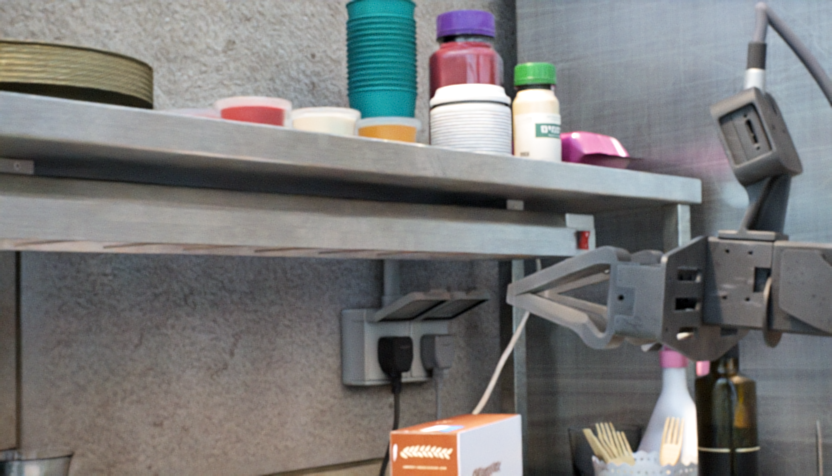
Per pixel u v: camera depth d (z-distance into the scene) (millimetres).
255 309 1459
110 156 958
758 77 661
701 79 1574
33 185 945
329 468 1541
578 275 683
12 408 1223
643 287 617
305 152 1043
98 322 1300
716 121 655
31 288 1244
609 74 1663
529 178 1274
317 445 1522
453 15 1434
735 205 1539
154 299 1354
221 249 1253
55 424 1257
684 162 1586
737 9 1544
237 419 1431
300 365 1508
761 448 1508
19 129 847
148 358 1344
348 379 1546
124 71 957
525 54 1754
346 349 1549
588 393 1671
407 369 1541
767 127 642
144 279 1346
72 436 1270
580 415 1678
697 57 1578
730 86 1548
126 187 1011
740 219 1534
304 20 1542
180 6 1401
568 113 1704
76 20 1300
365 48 1392
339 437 1550
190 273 1392
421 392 1667
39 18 1267
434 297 1512
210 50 1430
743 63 1537
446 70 1425
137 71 975
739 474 1216
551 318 691
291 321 1500
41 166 1013
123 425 1316
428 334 1616
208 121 968
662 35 1612
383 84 1385
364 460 1588
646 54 1627
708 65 1568
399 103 1391
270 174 1106
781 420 1492
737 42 1543
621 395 1637
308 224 1145
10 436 1220
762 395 1509
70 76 918
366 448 1584
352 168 1084
